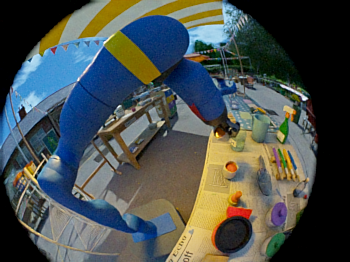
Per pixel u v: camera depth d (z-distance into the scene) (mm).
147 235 503
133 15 452
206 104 143
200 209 265
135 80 82
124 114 1501
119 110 1410
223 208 232
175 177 1219
